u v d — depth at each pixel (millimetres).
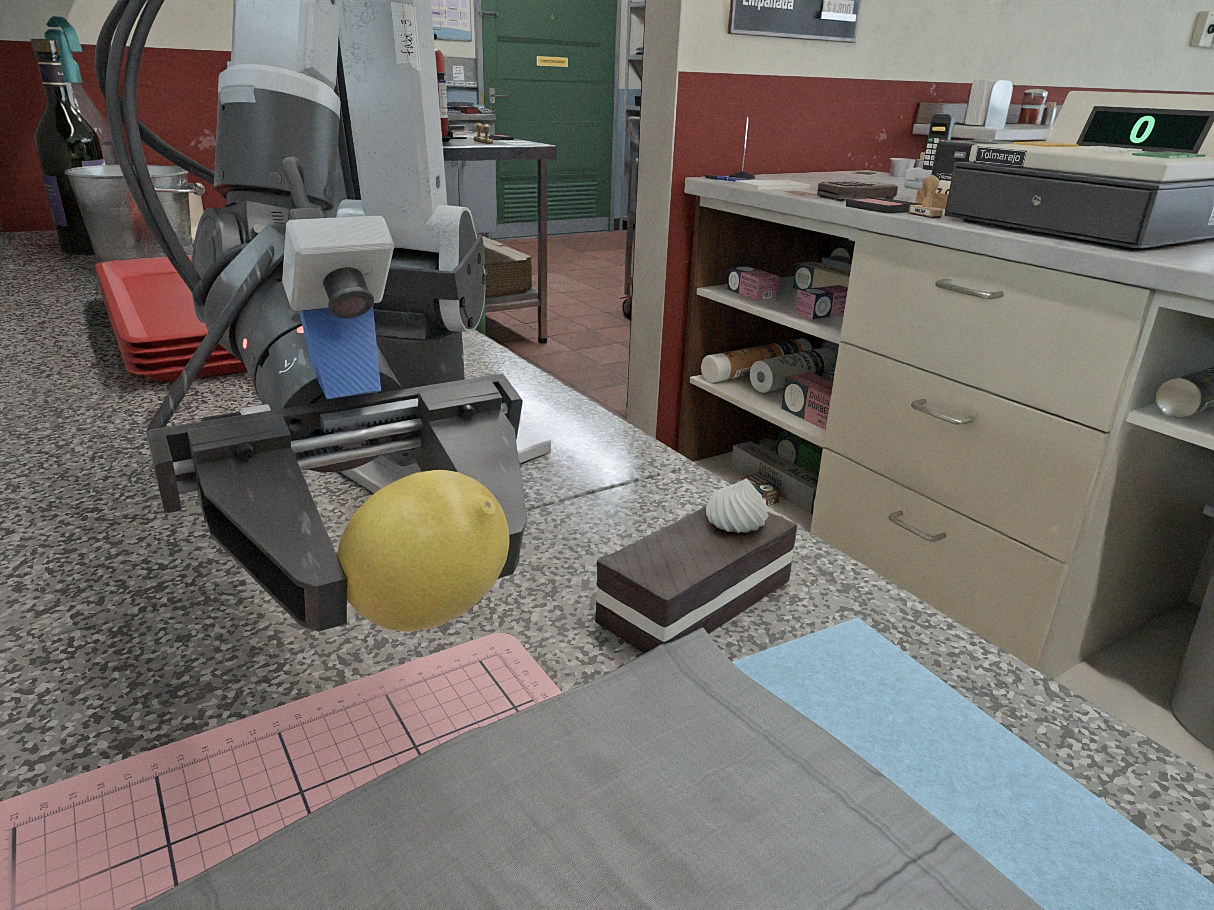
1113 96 1582
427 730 382
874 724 396
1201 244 1429
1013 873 323
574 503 595
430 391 355
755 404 2196
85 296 1066
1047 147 1533
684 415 2429
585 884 309
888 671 432
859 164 2508
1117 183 1329
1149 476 1531
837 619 477
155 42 1463
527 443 660
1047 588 1536
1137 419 1372
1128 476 1479
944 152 1849
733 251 2299
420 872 311
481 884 307
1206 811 358
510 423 361
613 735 380
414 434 376
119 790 345
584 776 357
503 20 5795
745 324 2428
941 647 456
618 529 563
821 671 430
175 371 771
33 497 577
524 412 752
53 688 404
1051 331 1432
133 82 389
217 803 340
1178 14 3121
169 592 479
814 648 447
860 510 1889
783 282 2372
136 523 549
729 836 332
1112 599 1660
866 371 1793
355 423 347
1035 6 2674
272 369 350
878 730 392
